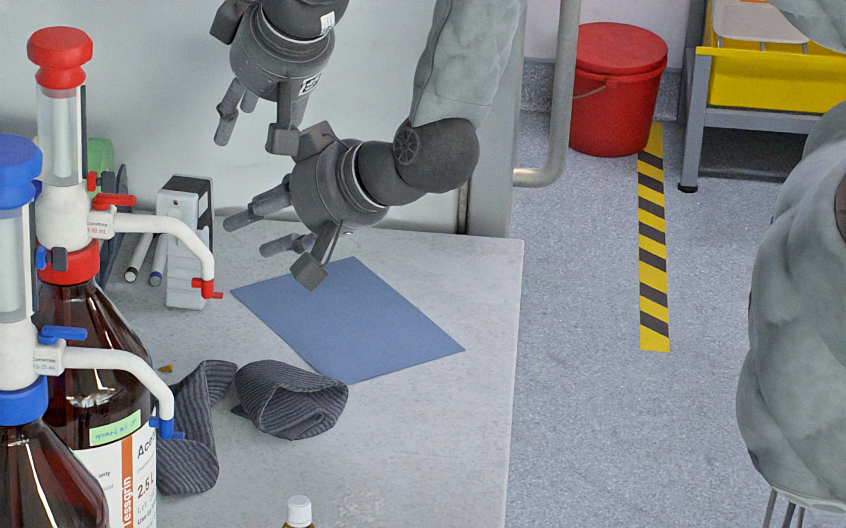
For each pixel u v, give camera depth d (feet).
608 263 14.342
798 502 6.445
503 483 7.135
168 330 7.783
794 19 5.636
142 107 8.390
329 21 6.724
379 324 7.870
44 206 6.138
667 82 15.957
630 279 14.190
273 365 7.518
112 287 8.000
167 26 8.232
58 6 8.224
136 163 8.500
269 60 6.797
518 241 8.405
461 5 6.865
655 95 15.469
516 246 8.374
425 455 7.240
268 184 8.504
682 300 14.009
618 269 14.286
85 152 6.081
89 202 6.177
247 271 8.134
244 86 6.926
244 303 7.949
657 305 13.940
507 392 7.564
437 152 6.932
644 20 15.760
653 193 15.133
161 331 7.776
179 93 8.354
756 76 14.834
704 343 13.607
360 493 7.054
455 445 7.294
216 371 7.453
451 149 6.939
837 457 6.255
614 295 14.020
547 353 13.432
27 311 5.536
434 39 6.914
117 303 7.913
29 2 8.224
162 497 6.989
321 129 7.268
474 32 6.864
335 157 7.223
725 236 14.701
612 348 13.512
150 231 6.191
